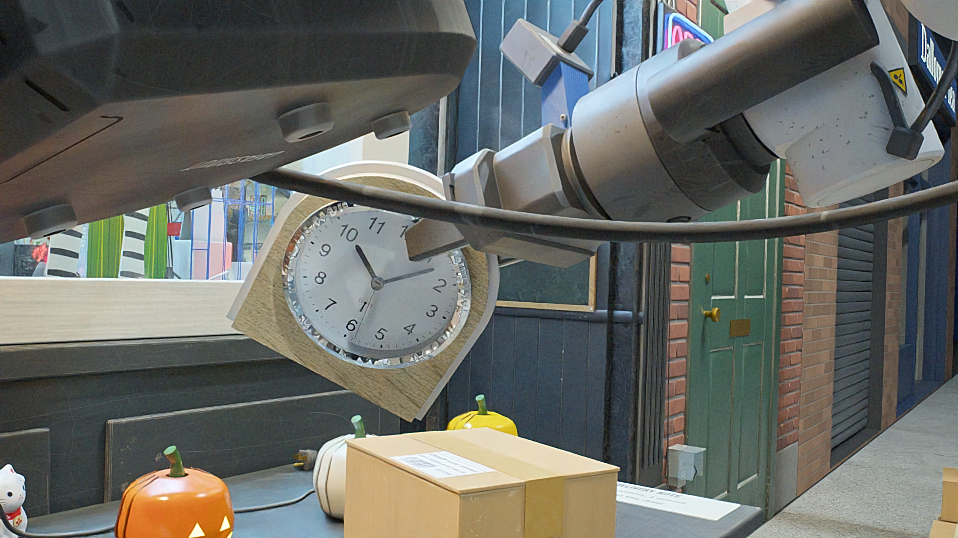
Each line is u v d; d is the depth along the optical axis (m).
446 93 0.162
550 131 0.454
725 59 0.355
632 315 2.696
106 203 0.149
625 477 2.738
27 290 1.053
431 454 0.901
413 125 1.891
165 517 0.819
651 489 1.282
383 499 0.881
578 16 2.895
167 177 0.143
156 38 0.078
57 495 1.089
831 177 0.365
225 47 0.087
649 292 2.739
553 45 0.492
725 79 0.356
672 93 0.371
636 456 2.722
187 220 1.712
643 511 1.167
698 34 2.953
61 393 1.093
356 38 0.107
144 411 1.194
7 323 1.033
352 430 1.528
